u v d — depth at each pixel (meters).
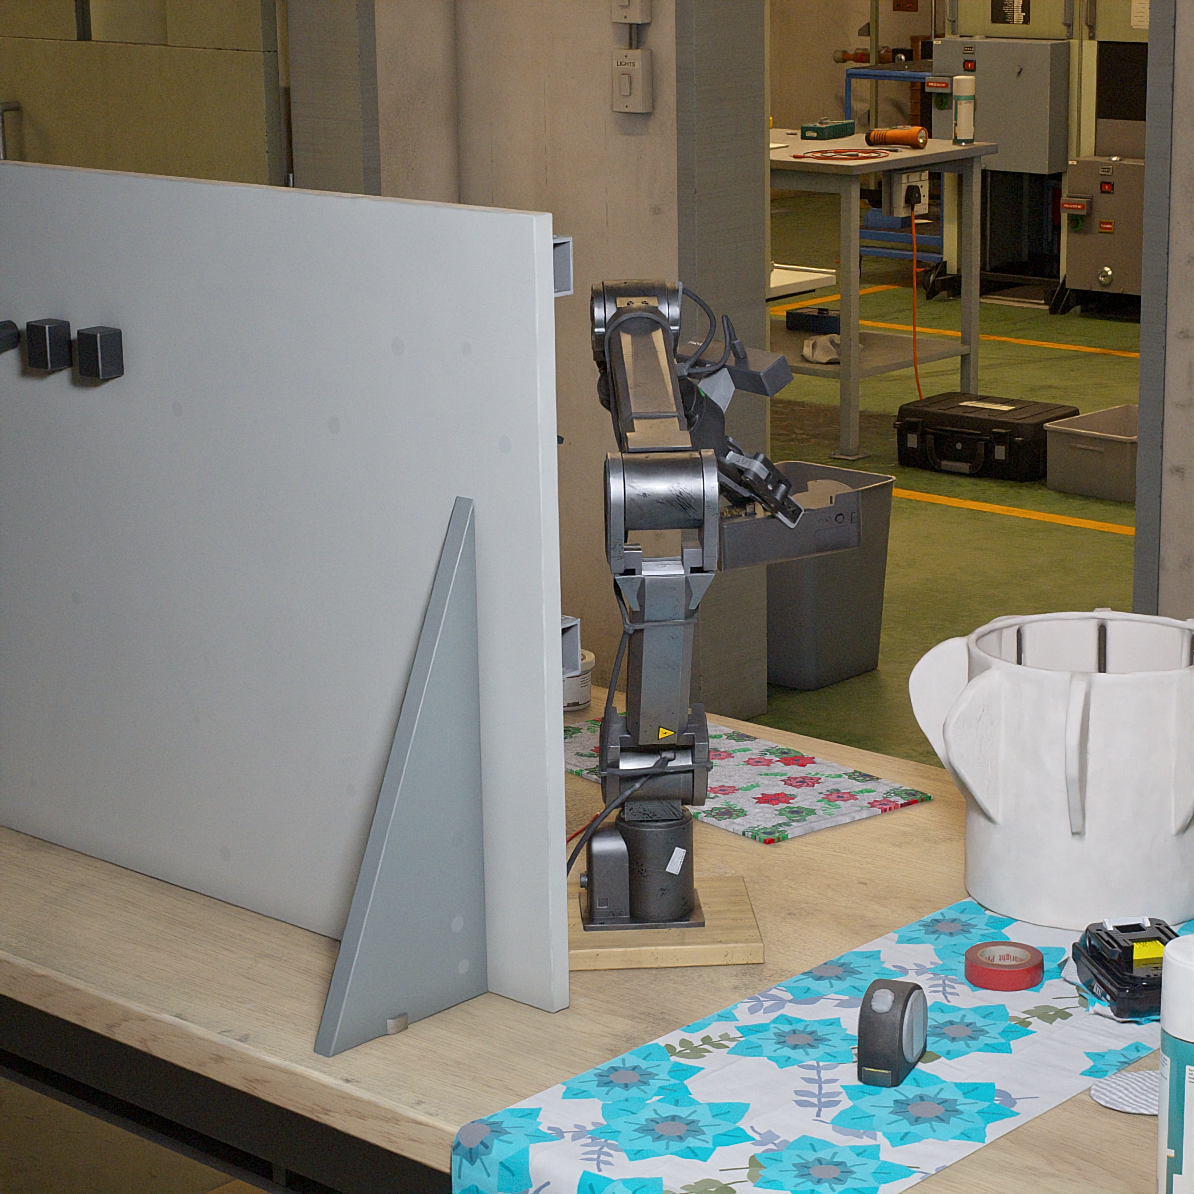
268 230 2.354
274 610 2.442
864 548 6.314
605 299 2.459
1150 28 4.976
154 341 2.479
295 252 2.338
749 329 5.906
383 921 2.254
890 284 11.847
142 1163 4.106
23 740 2.722
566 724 3.059
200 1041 2.290
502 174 6.071
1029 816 2.453
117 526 2.563
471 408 2.238
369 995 2.255
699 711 2.409
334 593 2.386
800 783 2.843
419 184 6.076
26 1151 4.151
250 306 2.387
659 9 5.701
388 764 2.256
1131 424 8.370
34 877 2.637
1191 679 2.391
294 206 2.328
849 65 14.922
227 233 2.389
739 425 5.930
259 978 2.393
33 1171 4.088
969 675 2.511
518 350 2.192
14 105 6.622
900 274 12.110
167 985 2.382
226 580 2.476
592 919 2.443
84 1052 2.503
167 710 2.566
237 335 2.405
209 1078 2.390
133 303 2.488
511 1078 2.192
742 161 5.810
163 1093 2.437
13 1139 4.190
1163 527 5.158
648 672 2.317
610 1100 2.148
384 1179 2.263
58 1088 2.591
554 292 2.216
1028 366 10.005
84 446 2.573
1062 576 7.209
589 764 2.913
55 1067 2.537
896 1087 2.161
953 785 2.841
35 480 2.631
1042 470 8.264
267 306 2.373
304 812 2.467
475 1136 2.093
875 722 6.063
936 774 2.875
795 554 2.662
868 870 2.614
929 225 11.880
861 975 2.372
